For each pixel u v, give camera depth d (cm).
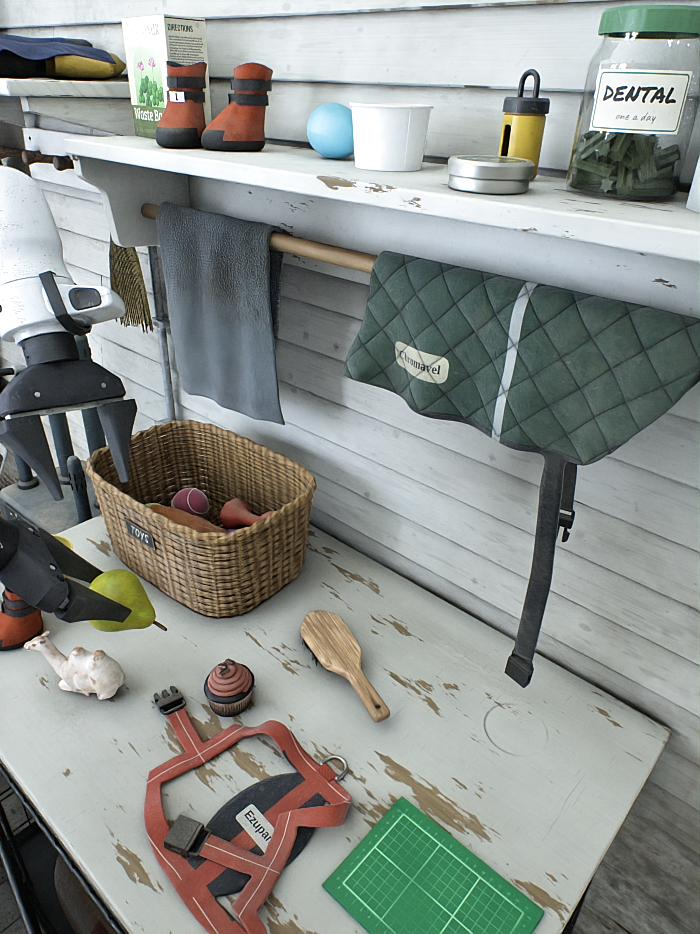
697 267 62.8
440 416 75.6
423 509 102.3
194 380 109.4
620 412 61.8
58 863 125.5
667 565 78.4
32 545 64.9
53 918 120.2
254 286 90.7
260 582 99.6
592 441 65.1
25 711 84.2
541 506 72.0
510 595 96.6
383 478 106.2
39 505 147.1
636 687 88.0
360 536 115.6
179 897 65.6
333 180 63.6
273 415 100.0
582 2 63.9
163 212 99.2
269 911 64.8
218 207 105.6
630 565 81.5
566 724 85.2
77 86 98.1
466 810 74.6
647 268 65.8
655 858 95.7
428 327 73.0
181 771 76.9
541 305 63.7
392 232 84.8
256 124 82.6
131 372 148.7
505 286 66.1
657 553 78.8
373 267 75.7
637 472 77.2
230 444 116.8
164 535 94.6
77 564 73.2
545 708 87.3
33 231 68.7
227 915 64.1
